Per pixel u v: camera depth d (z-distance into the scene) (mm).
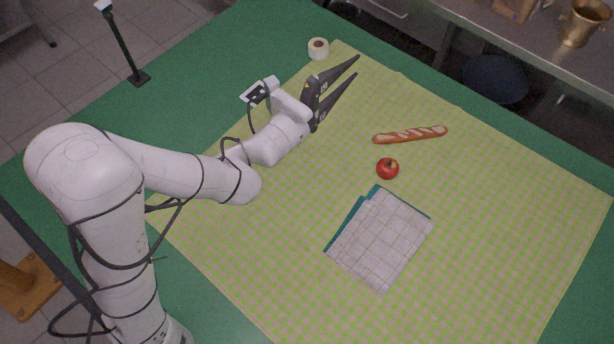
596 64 1297
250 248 1146
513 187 1250
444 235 1171
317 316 1055
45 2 2794
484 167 1287
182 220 1187
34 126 2269
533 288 1096
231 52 1534
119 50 2569
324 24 1616
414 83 1463
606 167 1292
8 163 1280
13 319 1751
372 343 1023
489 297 1083
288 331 1036
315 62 1511
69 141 435
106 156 433
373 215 1188
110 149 446
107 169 423
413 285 1098
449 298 1081
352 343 1023
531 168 1287
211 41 1563
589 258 1141
